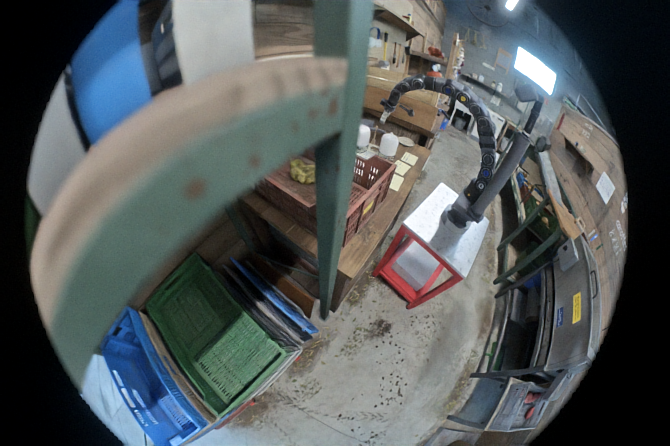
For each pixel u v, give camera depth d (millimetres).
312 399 769
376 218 639
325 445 535
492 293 1136
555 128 949
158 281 601
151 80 187
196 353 520
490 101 2537
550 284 513
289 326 812
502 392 355
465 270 635
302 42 590
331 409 725
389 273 1159
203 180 72
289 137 104
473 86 2606
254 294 899
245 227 996
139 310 514
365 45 101
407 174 803
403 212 1685
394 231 1548
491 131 427
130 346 397
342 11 71
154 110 50
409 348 965
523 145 305
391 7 717
